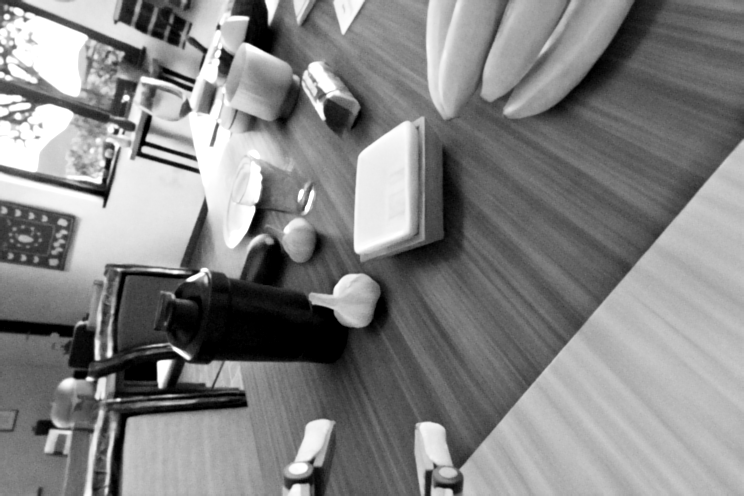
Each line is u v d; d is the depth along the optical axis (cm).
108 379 235.4
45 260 411.5
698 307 23.1
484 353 35.6
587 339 27.5
